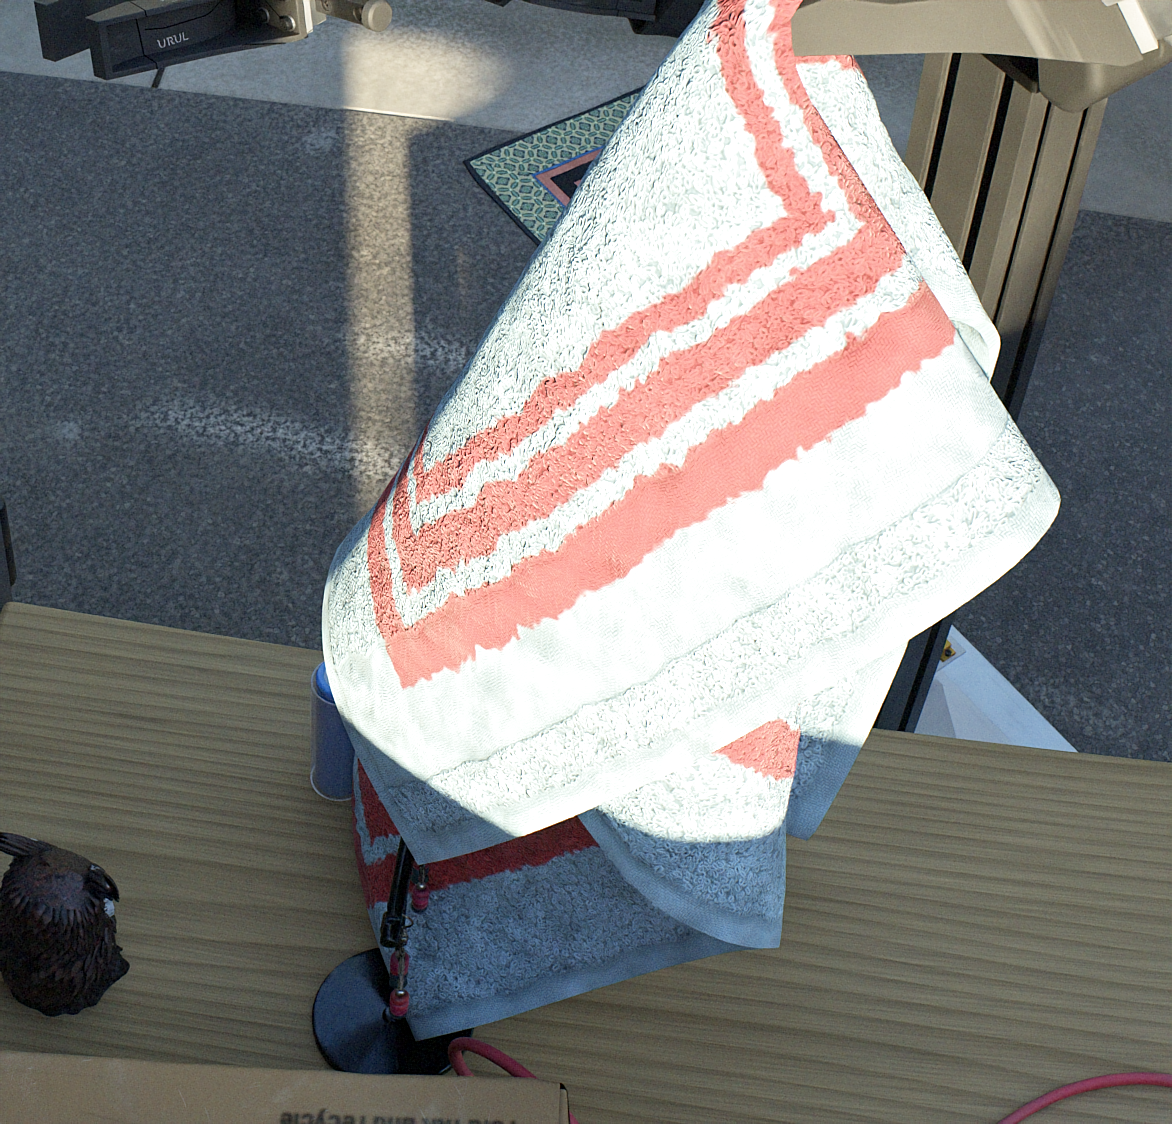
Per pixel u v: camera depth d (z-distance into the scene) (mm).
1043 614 1970
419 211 2409
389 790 668
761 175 485
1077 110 819
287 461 2176
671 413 516
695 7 1054
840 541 506
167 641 915
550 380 535
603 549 545
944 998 767
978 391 497
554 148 2465
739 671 536
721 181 488
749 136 483
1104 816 813
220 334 2301
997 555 495
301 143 2498
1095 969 766
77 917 762
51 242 2413
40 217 2442
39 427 2229
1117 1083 727
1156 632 1940
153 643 915
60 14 943
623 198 504
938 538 497
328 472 2163
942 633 1162
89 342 2305
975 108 905
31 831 855
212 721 885
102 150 2512
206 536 2118
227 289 2346
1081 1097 729
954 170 934
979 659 1380
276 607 2054
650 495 529
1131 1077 727
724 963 789
